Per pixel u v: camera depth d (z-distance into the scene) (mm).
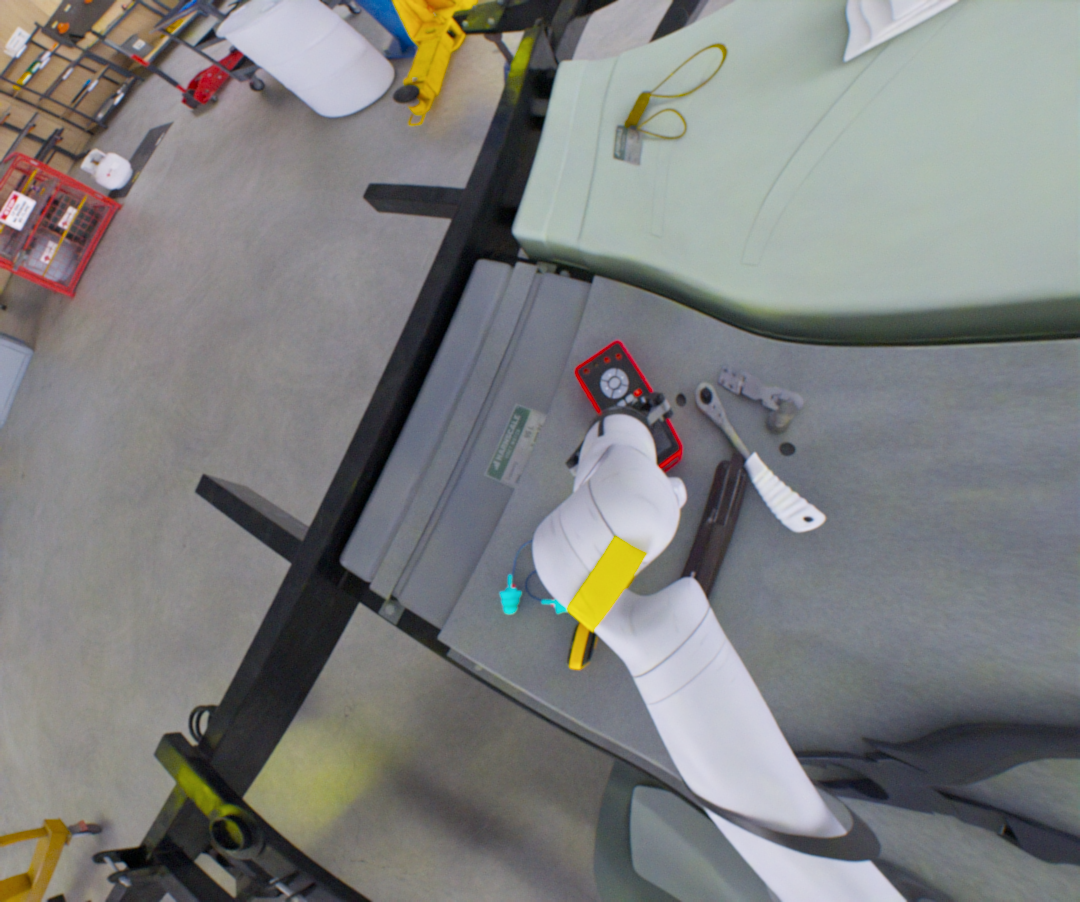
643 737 490
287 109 2496
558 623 647
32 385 3607
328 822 1332
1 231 3054
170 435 2307
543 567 299
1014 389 389
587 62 770
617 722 531
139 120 4062
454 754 1185
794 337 519
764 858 185
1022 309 416
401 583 838
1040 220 418
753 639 432
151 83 4404
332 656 1514
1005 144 444
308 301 1974
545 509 706
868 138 490
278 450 1872
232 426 2060
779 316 501
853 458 416
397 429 937
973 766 351
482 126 1634
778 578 430
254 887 1255
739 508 472
